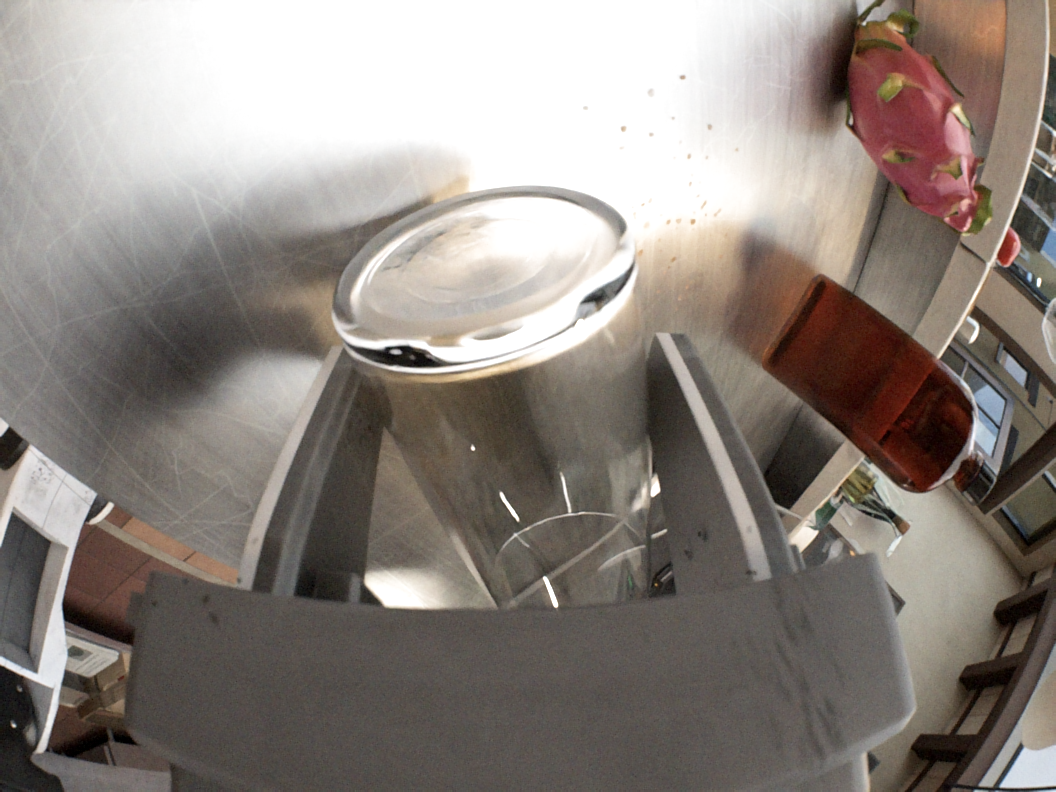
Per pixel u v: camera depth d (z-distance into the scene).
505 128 0.092
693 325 0.207
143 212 0.056
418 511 0.170
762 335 0.281
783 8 0.101
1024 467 1.365
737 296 0.218
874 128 0.141
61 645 0.195
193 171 0.058
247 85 0.055
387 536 0.169
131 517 0.917
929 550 1.883
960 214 0.133
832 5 0.109
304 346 0.098
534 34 0.078
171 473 0.092
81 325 0.057
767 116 0.138
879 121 0.135
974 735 0.748
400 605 0.217
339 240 0.087
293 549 0.055
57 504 0.242
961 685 1.262
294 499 0.060
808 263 0.259
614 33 0.086
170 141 0.052
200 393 0.086
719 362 0.259
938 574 1.769
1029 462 1.321
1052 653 0.627
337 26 0.056
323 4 0.051
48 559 0.234
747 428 0.426
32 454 0.215
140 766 1.267
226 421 0.096
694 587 0.070
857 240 0.310
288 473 0.064
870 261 0.365
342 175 0.078
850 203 0.249
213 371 0.086
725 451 0.066
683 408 0.078
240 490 0.110
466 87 0.080
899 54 0.107
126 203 0.052
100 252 0.053
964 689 1.232
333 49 0.059
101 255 0.054
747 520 0.056
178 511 0.099
